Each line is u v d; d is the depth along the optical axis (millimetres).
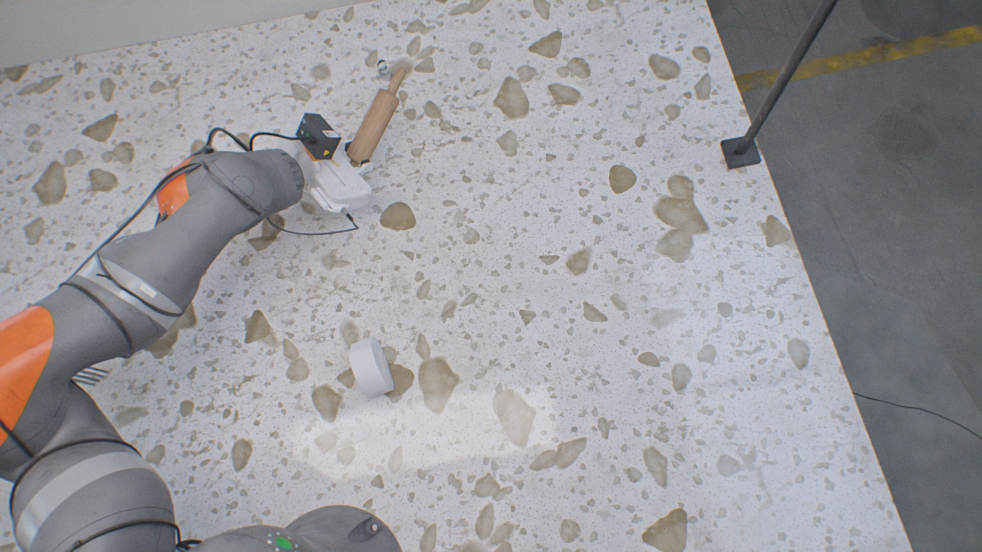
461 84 1218
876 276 1838
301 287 1094
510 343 1030
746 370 985
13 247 1167
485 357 1025
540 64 1220
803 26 2164
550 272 1068
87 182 1205
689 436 957
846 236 1887
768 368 984
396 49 1260
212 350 1066
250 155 926
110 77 1291
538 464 960
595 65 1210
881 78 2068
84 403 787
